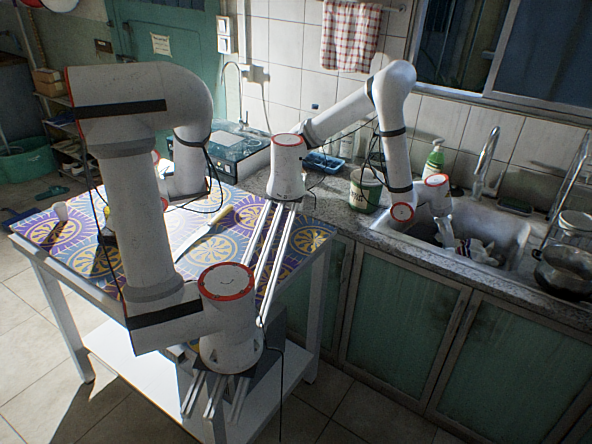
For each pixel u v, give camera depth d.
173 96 0.673
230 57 2.162
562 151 1.484
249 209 1.489
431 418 1.733
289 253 1.283
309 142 1.510
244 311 0.819
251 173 1.844
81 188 3.278
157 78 0.662
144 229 0.716
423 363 1.587
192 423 1.469
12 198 3.118
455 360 1.482
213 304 0.790
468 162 1.696
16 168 3.241
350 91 1.851
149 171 0.711
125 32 2.547
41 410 1.733
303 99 2.013
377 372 1.771
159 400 1.539
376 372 1.775
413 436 1.695
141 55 2.561
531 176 1.583
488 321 1.331
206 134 0.819
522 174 1.598
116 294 1.109
